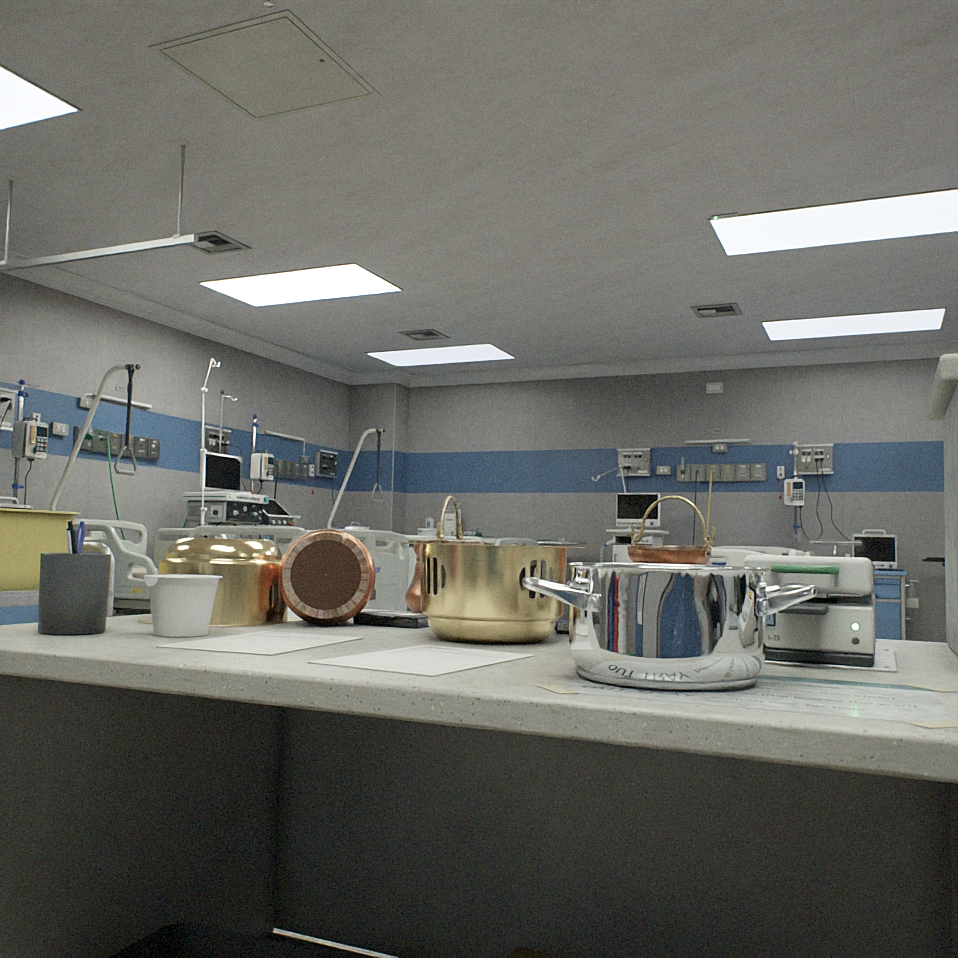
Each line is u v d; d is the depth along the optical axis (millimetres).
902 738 613
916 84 3331
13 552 1701
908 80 3305
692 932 1365
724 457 7961
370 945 1584
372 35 3099
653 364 8244
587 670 818
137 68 3354
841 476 7557
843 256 5257
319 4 2928
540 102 3534
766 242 5031
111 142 3985
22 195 4629
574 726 706
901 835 1261
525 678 829
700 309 6462
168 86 3481
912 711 699
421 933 1546
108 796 1312
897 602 6831
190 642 1042
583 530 8436
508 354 8088
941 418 1331
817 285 5832
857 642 955
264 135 3880
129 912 1346
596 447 8447
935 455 7282
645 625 769
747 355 7865
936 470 7270
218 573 1274
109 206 4752
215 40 3144
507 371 8807
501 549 1094
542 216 4743
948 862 1236
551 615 1126
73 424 6085
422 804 1564
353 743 1629
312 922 1635
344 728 1639
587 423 8501
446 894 1533
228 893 1550
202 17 3017
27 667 952
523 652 1038
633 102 3516
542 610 1113
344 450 9156
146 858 1378
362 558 1309
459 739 1545
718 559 7614
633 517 7780
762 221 4716
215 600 1270
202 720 1494
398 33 3083
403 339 7642
